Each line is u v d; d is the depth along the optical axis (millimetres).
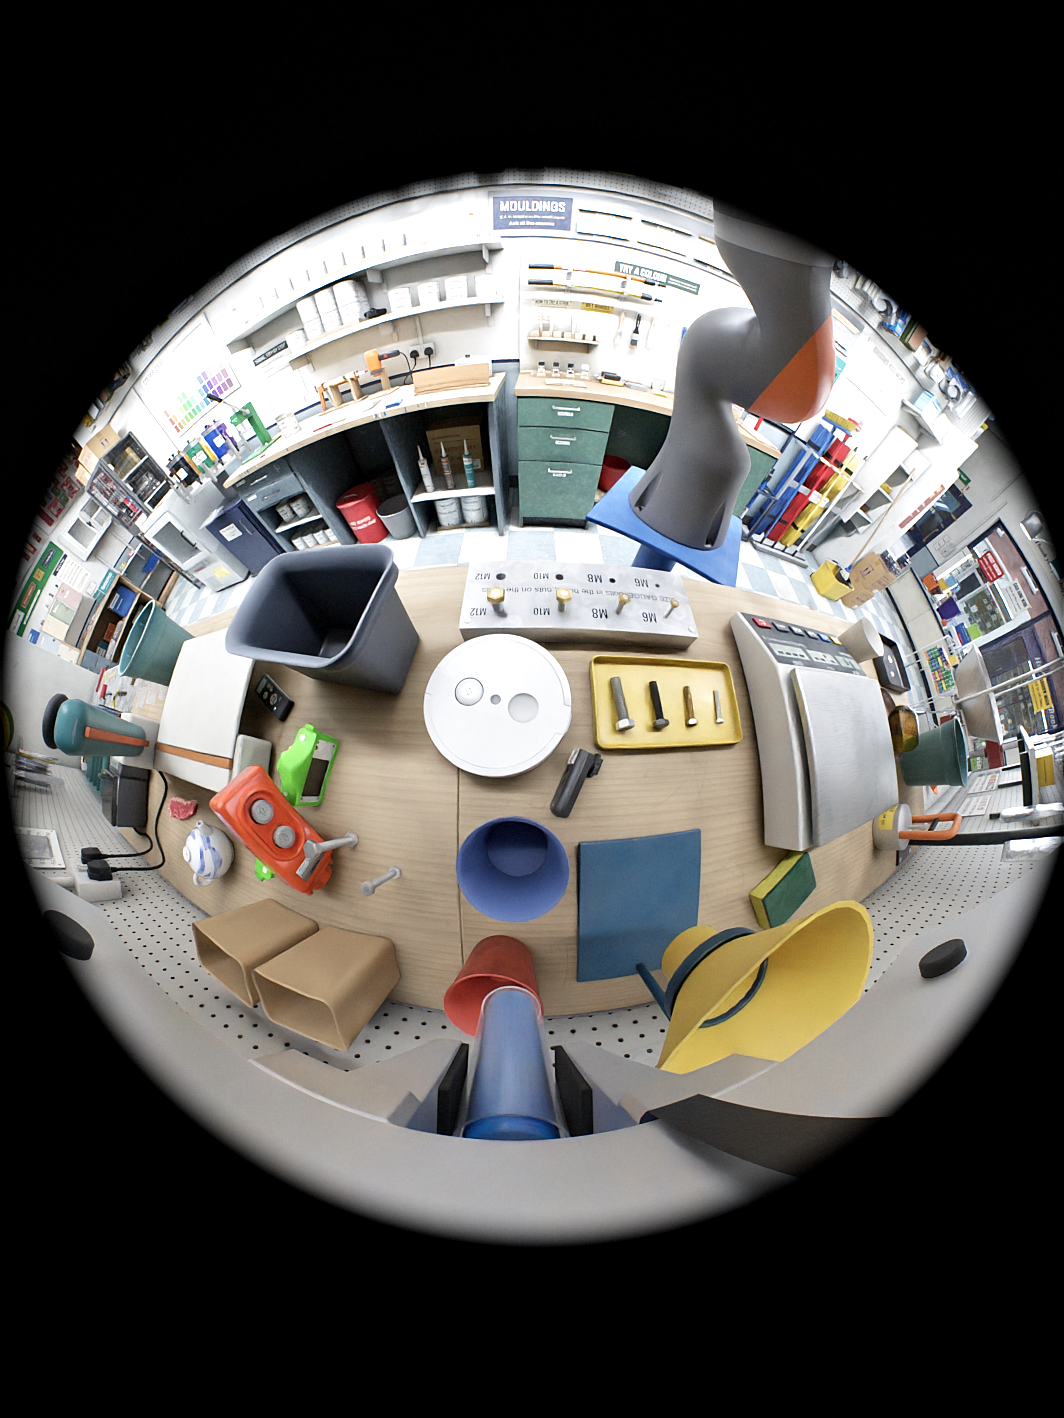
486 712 260
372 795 275
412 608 345
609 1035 167
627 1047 145
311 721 295
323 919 223
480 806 278
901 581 1659
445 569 366
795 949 88
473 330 598
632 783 290
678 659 316
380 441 1168
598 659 320
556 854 217
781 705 253
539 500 1363
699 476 326
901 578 1645
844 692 233
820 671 239
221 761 199
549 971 225
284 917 197
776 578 1629
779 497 1289
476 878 206
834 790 197
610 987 218
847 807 191
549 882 211
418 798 277
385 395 778
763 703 284
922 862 192
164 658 216
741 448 264
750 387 155
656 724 291
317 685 309
